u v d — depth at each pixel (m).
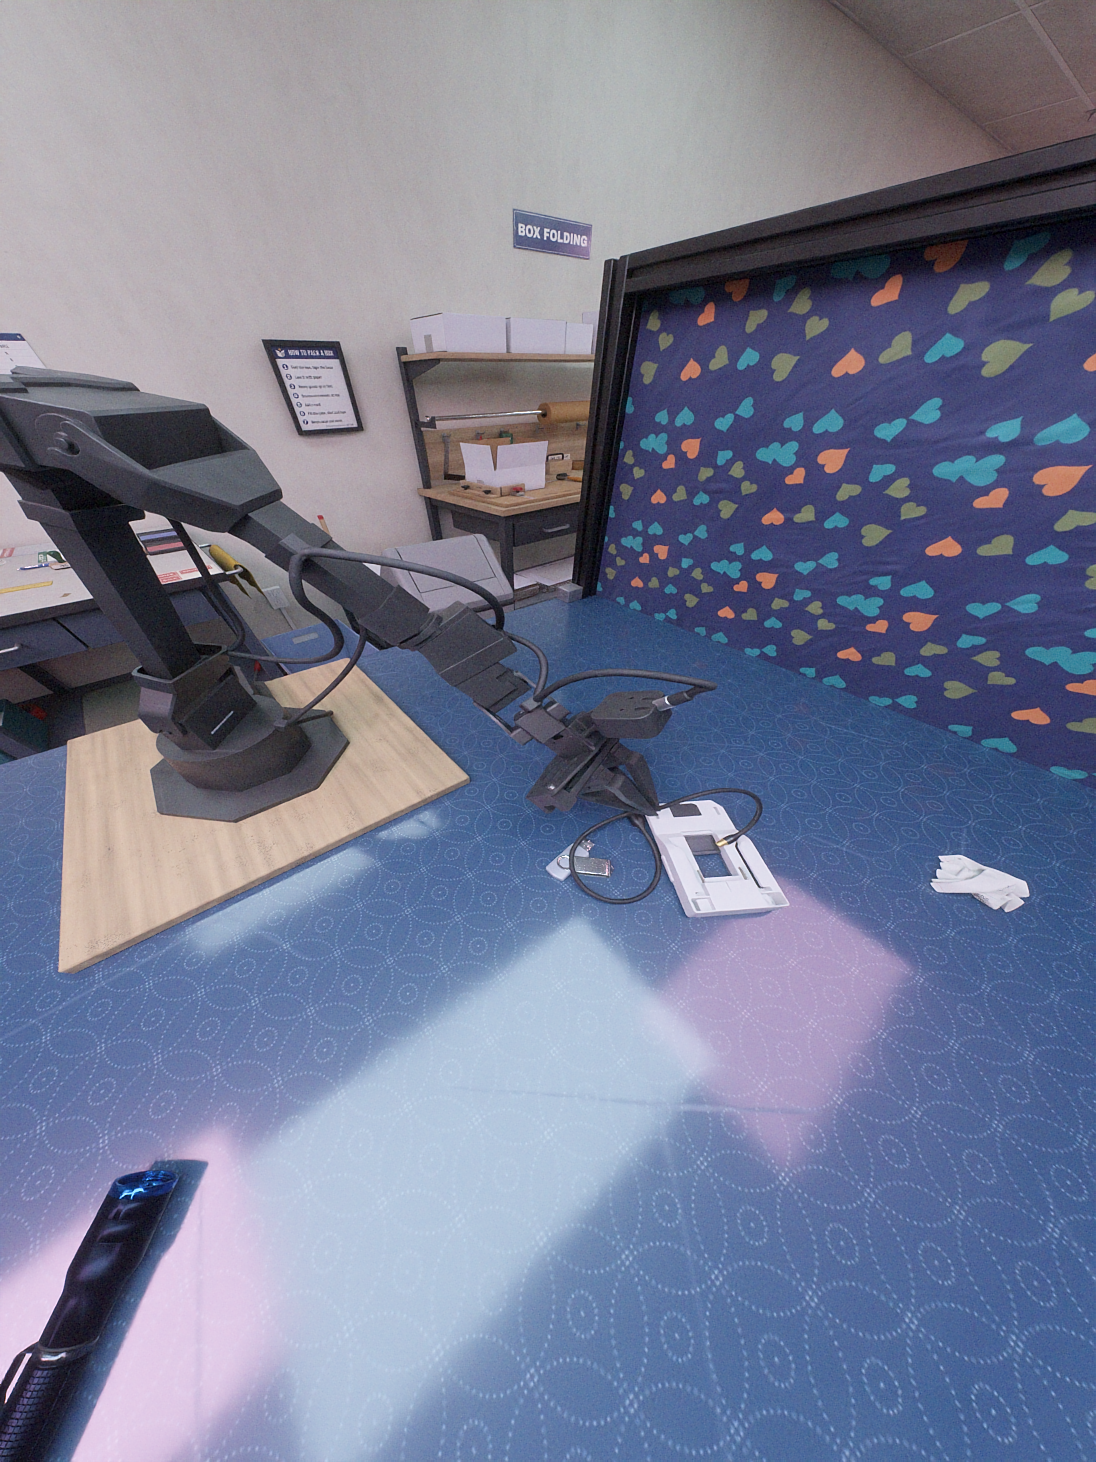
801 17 1.612
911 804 0.455
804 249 0.387
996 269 0.340
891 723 0.561
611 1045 0.294
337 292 1.370
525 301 1.703
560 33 1.280
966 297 0.357
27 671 1.494
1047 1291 0.212
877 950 0.340
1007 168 0.294
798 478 0.519
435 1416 0.190
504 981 0.327
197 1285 0.219
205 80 1.001
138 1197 0.226
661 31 1.408
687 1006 0.312
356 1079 0.283
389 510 1.945
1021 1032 0.296
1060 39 1.845
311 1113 0.270
